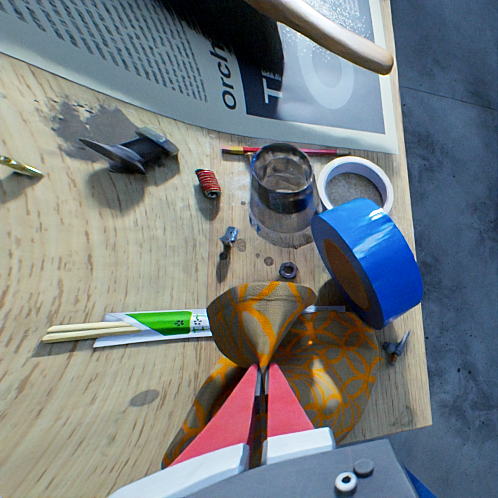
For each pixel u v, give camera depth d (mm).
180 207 328
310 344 340
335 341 353
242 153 362
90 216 307
